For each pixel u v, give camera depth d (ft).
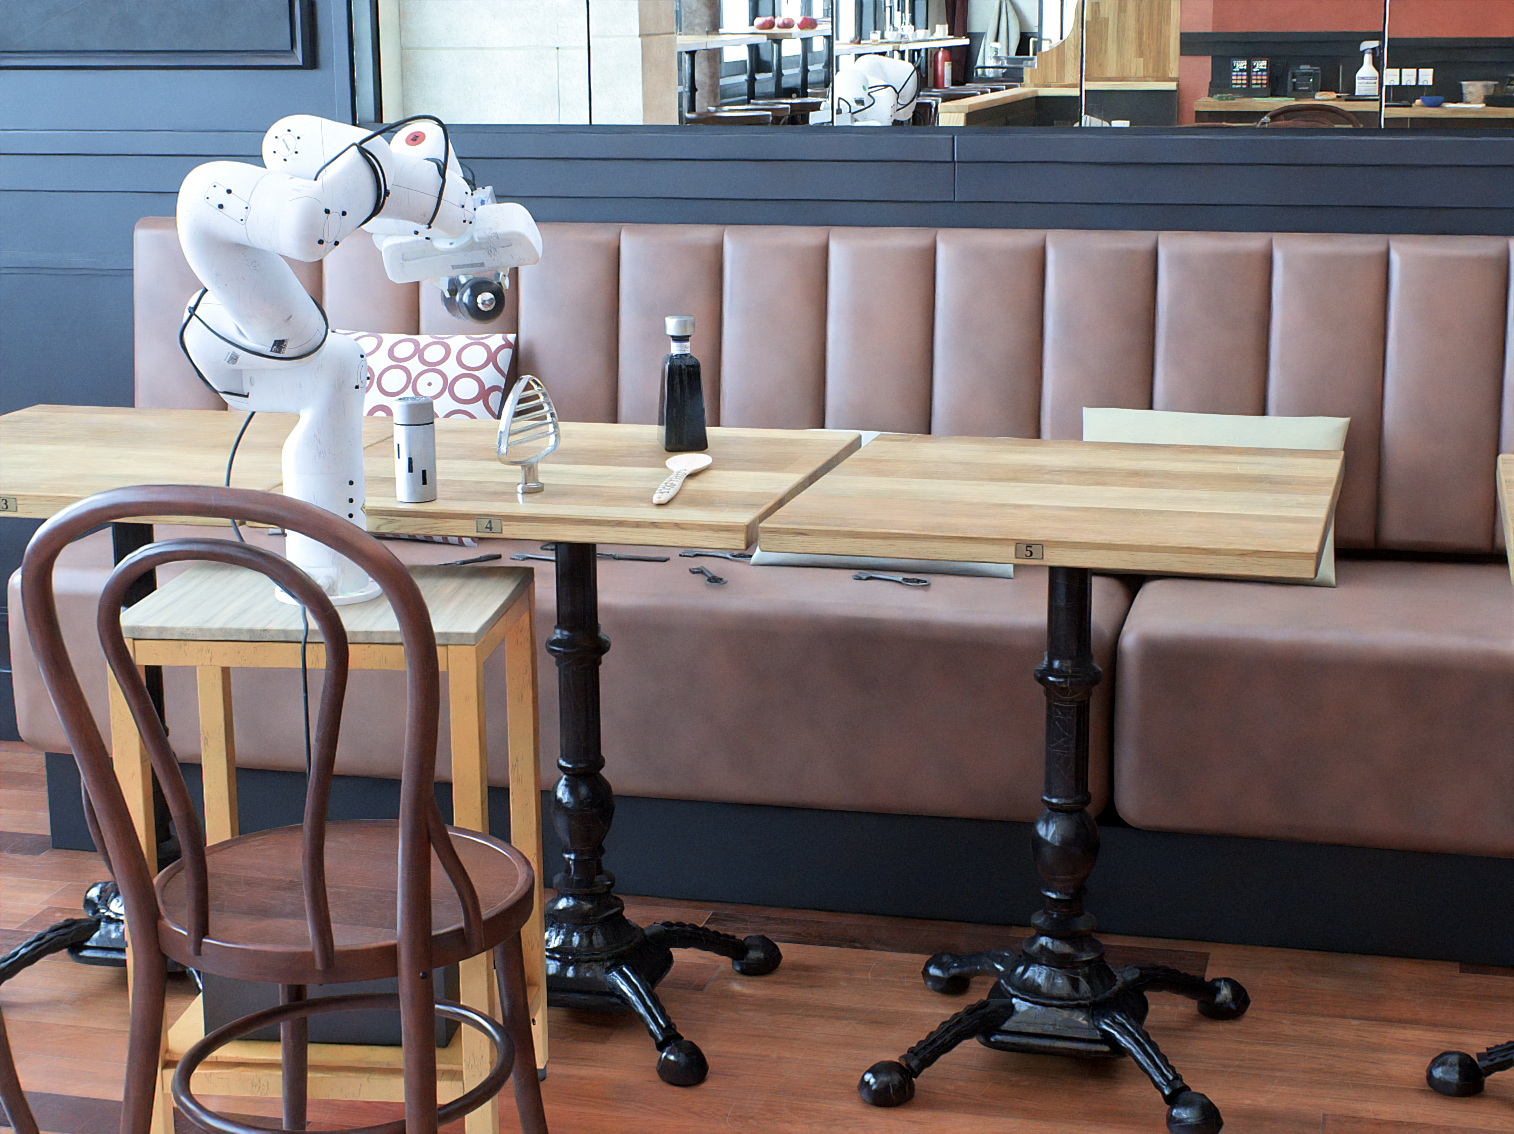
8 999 11.757
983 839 12.505
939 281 13.464
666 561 13.188
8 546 15.615
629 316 13.884
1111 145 13.366
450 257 10.533
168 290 14.528
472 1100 8.664
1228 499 10.158
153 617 9.614
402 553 13.456
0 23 14.806
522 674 10.410
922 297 13.488
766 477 10.703
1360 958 12.115
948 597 12.417
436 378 13.797
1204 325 13.117
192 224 8.889
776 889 12.835
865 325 13.554
